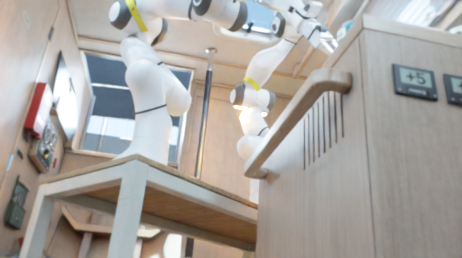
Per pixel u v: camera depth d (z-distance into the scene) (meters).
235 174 2.650
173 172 0.963
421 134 0.586
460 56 0.668
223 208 1.087
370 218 0.539
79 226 2.096
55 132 2.246
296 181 0.853
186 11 1.306
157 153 1.143
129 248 0.820
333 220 0.649
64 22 2.217
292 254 0.810
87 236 2.112
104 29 2.414
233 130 2.776
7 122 1.631
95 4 2.220
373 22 0.656
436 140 0.587
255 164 1.015
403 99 0.605
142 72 1.171
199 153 2.218
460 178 0.569
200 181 1.032
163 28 1.461
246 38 2.386
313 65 2.610
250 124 1.795
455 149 0.588
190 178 1.005
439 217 0.536
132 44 1.369
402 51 0.644
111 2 2.197
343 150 0.652
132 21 1.378
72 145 2.624
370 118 0.580
